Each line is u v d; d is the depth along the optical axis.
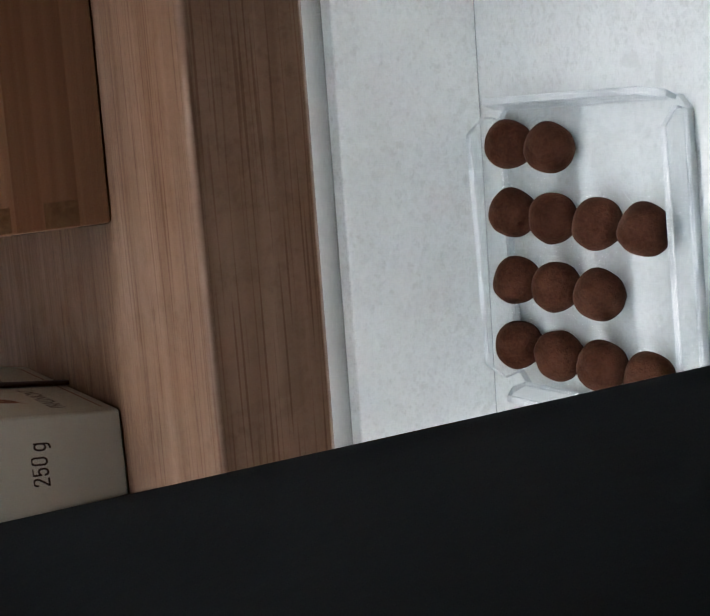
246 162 0.434
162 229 0.453
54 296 0.563
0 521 0.491
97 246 0.510
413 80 0.810
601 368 0.733
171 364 0.464
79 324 0.541
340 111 0.791
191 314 0.443
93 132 0.485
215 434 0.442
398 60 0.804
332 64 0.788
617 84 0.726
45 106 0.476
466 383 0.852
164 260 0.456
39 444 0.497
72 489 0.506
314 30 0.792
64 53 0.477
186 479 0.468
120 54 0.462
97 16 0.475
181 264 0.444
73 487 0.506
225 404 0.440
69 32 0.477
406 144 0.813
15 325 0.618
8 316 0.626
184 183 0.432
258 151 0.435
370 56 0.796
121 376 0.508
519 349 0.795
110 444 0.513
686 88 0.684
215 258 0.433
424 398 0.840
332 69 0.789
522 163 0.783
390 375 0.827
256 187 0.436
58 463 0.502
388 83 0.803
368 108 0.799
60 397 0.534
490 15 0.812
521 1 0.785
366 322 0.815
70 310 0.548
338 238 0.812
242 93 0.430
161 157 0.445
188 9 0.419
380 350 0.822
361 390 0.819
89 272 0.522
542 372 0.773
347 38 0.788
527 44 0.786
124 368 0.504
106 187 0.490
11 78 0.470
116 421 0.513
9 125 0.472
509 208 0.781
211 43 0.424
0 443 0.489
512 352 0.797
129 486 0.519
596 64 0.738
